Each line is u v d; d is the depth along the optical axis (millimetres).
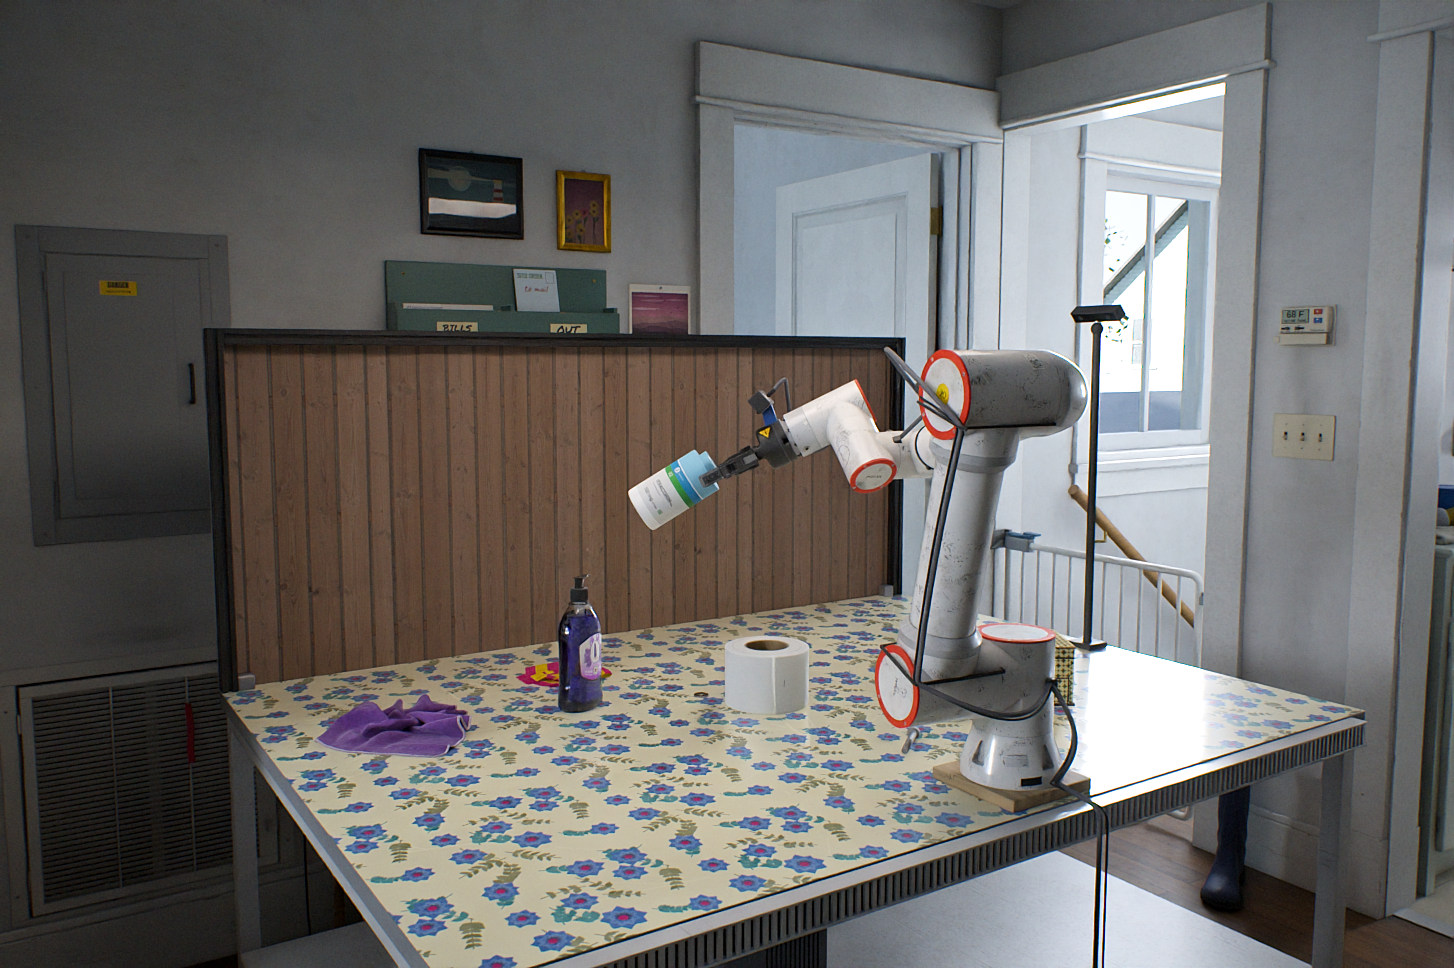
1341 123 2827
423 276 2776
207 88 2503
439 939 1257
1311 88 2886
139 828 2547
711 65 3136
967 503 1509
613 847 1494
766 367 2836
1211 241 4525
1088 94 3427
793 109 3279
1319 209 2885
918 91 3531
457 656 2457
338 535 2305
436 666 2377
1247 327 3042
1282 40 2942
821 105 3342
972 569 1543
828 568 2996
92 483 2439
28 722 2414
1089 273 4017
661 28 3077
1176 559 4446
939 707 1590
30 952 2444
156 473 2503
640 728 1976
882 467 1842
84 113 2384
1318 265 2895
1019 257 3832
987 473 1495
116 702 2501
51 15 2339
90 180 2400
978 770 1668
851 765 1795
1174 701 2131
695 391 2731
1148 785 1719
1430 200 2675
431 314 2720
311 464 2265
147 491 2497
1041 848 1579
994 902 2429
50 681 2467
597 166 3011
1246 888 3000
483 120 2838
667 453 2703
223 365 2135
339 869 1498
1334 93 2838
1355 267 2817
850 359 2978
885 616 2838
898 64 3516
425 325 2715
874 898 1416
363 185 2697
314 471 2269
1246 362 3050
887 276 4014
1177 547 4443
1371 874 2837
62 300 2383
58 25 2347
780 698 2052
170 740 2566
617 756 1837
